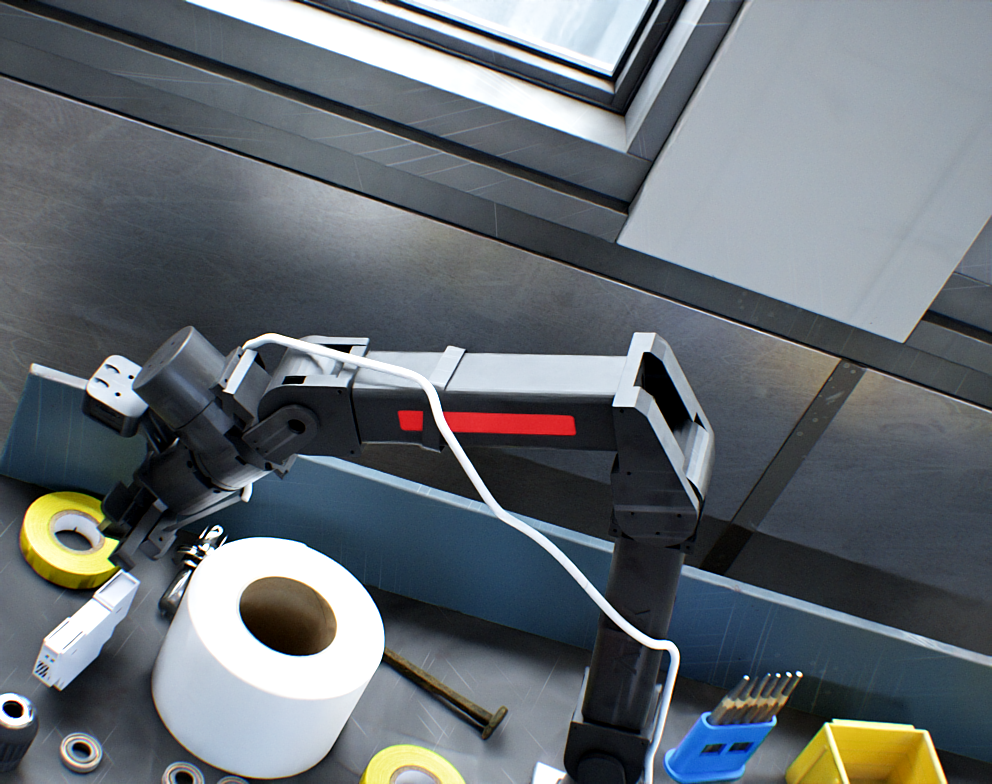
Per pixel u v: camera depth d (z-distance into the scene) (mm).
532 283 1762
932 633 2033
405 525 1737
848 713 1880
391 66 1636
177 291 1778
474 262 1749
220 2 1609
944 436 1862
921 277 1734
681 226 1707
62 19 1601
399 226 1727
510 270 1754
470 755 1696
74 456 1697
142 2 1595
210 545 1702
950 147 1647
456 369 1438
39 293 1784
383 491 1712
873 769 1834
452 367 1437
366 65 1629
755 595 1781
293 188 1705
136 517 1556
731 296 1762
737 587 1779
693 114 1635
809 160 1660
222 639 1541
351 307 1785
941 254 1717
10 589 1633
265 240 1740
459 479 1913
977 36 1578
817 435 1863
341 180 1696
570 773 1600
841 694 1862
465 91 1650
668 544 1429
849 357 1802
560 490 1918
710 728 1723
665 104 1645
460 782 1646
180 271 1764
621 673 1533
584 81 1702
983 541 1948
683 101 1643
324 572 1629
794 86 1615
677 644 1823
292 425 1475
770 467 1890
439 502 1718
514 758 1711
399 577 1778
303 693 1535
